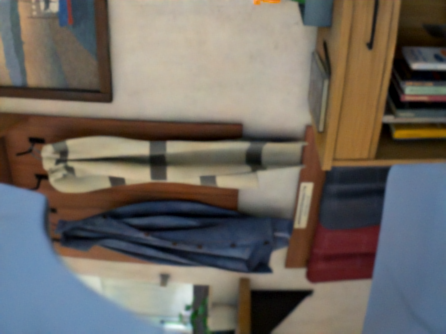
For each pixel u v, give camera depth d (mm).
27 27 1639
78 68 1680
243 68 1637
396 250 87
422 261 74
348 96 1312
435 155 1379
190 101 1700
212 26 1591
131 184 1832
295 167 1649
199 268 2002
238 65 1634
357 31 1240
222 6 1563
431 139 1437
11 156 1837
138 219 1781
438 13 1490
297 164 1721
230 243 1684
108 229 1774
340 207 1700
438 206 71
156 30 1613
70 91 1702
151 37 1623
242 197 1837
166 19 1596
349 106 1323
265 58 1617
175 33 1611
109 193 1858
